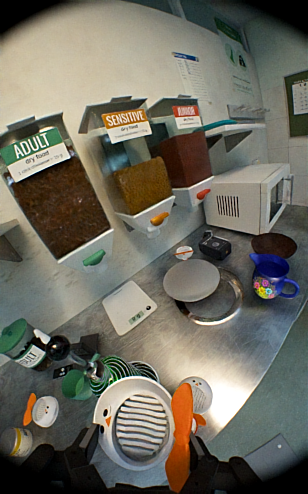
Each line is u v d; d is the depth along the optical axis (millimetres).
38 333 149
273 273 405
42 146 241
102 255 385
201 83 609
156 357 366
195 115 426
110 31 316
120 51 370
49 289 510
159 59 456
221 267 570
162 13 358
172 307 494
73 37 273
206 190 552
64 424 245
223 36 567
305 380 594
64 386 302
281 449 368
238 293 446
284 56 633
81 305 607
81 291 591
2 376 382
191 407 89
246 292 438
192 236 840
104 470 156
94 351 398
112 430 86
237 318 381
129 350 405
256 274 374
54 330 551
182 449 69
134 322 469
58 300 541
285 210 735
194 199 569
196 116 430
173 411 94
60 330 543
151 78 475
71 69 323
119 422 95
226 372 279
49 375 376
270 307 365
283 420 485
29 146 227
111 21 297
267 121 1104
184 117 406
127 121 321
